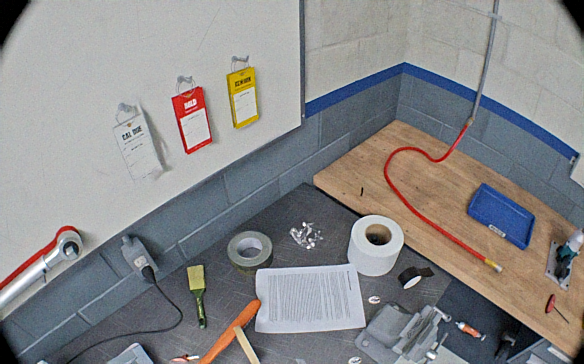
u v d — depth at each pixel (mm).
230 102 687
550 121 859
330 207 1064
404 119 1479
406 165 1229
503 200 1042
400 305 778
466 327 1284
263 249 878
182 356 656
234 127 737
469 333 1267
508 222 966
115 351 648
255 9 599
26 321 481
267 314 775
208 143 686
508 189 1109
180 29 504
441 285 812
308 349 699
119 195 592
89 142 480
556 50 678
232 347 700
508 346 1135
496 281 794
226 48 610
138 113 538
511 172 1134
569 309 637
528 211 961
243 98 692
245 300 808
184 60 553
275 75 760
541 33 694
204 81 618
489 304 1396
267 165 965
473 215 993
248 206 999
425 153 1265
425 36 1131
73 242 497
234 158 810
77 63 382
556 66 716
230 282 850
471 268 844
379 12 960
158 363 644
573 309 630
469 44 991
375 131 1411
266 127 839
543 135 916
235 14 572
